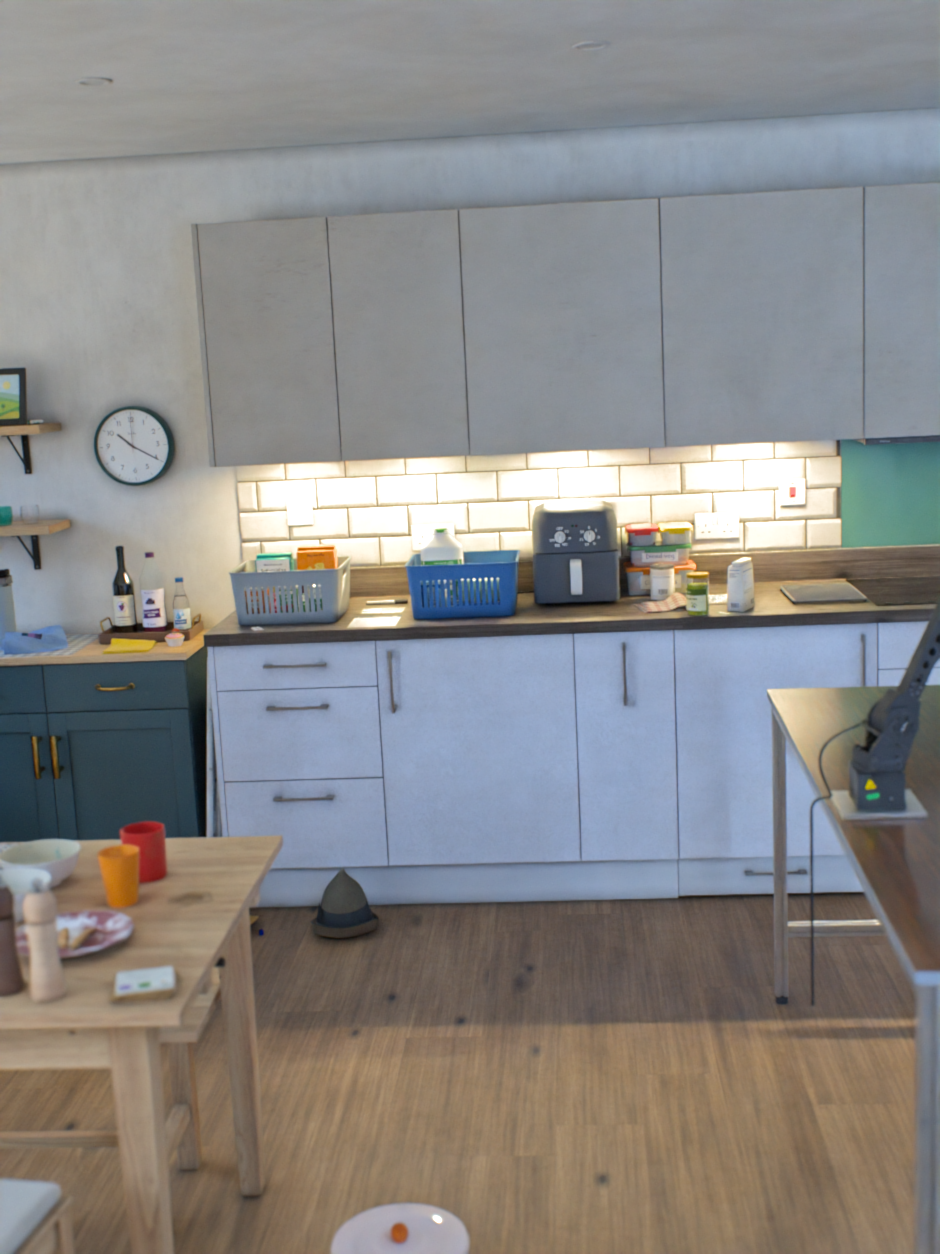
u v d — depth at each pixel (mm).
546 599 4769
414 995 4098
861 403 4553
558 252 4531
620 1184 3118
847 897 4663
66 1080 3701
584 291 4547
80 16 2991
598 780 4604
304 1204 3102
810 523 5007
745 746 4554
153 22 3072
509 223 4525
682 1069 3603
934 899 2342
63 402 5107
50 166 4966
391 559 5123
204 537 5160
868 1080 3505
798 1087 3488
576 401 4608
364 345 4620
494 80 3900
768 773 4565
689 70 3894
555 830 4642
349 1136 3366
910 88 4345
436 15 3133
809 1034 3753
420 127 4623
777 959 3910
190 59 3453
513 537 5082
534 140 4850
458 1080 3603
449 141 4868
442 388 4628
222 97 3952
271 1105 3525
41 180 4977
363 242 4563
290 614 4677
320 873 4788
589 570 4743
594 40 3462
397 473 5072
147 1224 2394
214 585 5189
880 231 4458
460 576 4612
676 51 3637
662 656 4520
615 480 5024
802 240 4478
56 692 4859
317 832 4695
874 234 4461
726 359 4555
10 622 5058
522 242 4532
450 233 4542
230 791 4689
